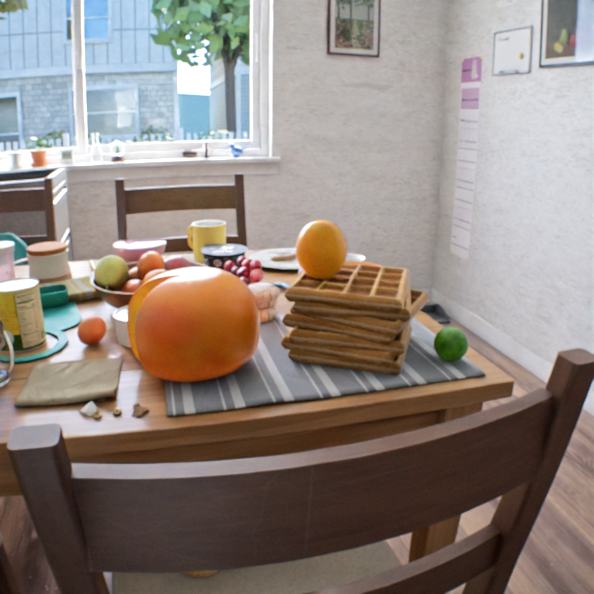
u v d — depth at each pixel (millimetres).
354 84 2837
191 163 2694
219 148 2839
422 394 693
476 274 2861
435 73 2938
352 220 3080
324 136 2884
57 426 276
